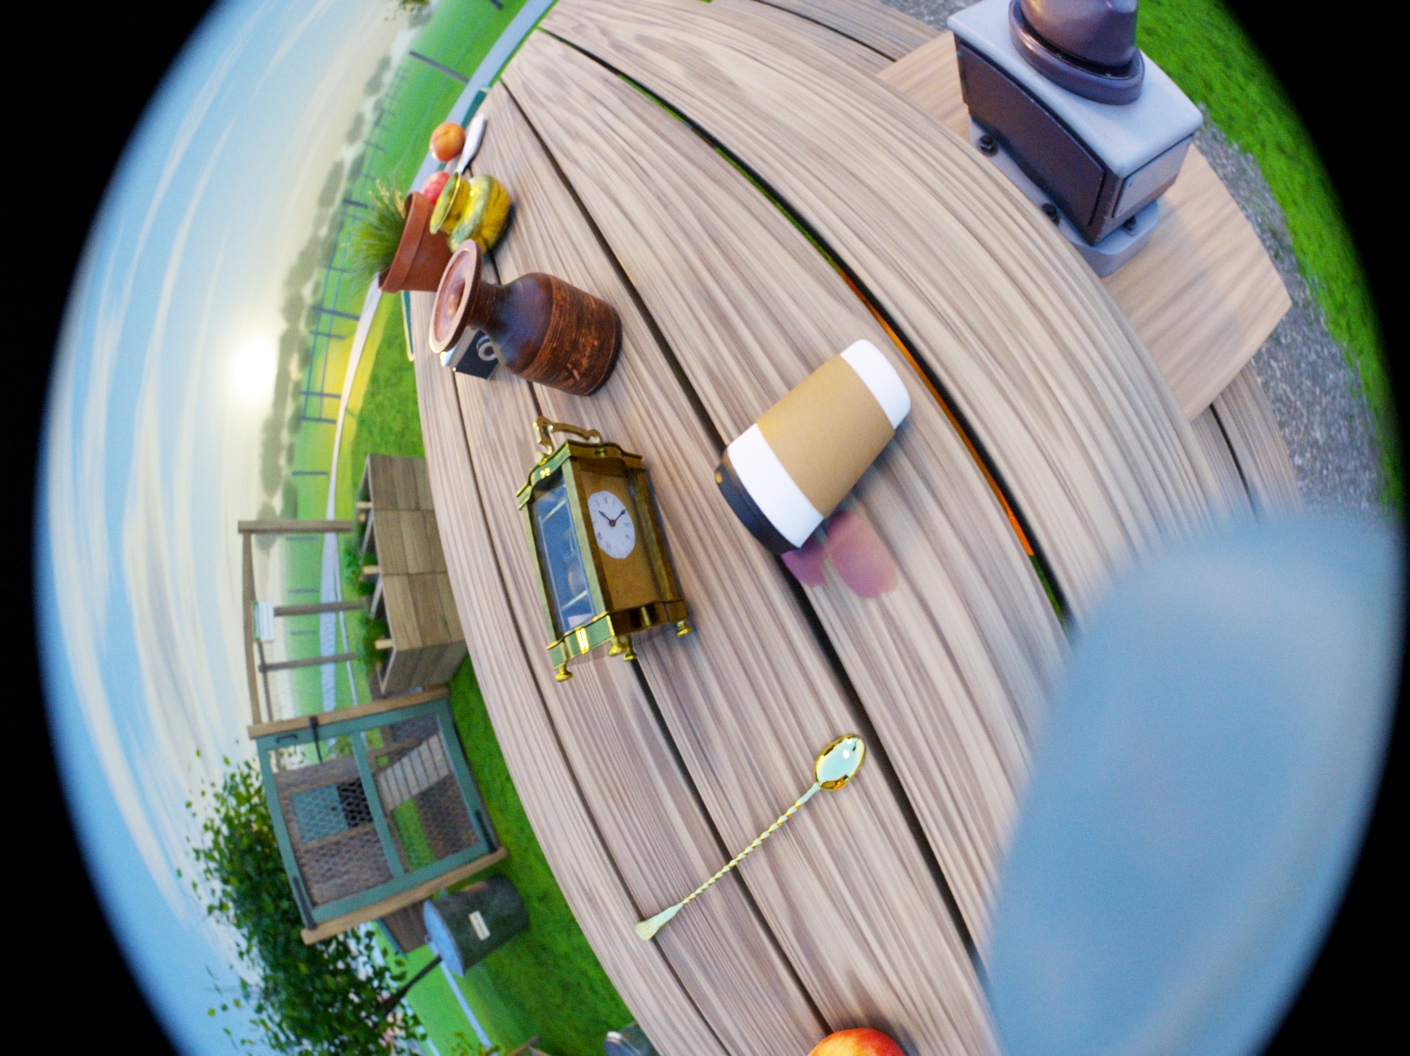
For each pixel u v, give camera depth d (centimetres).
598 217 37.4
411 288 50.9
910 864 23.4
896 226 23.1
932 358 22.6
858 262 24.6
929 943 22.2
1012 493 20.7
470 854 173.3
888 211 23.2
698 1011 33.6
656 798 34.3
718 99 29.7
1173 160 12.7
